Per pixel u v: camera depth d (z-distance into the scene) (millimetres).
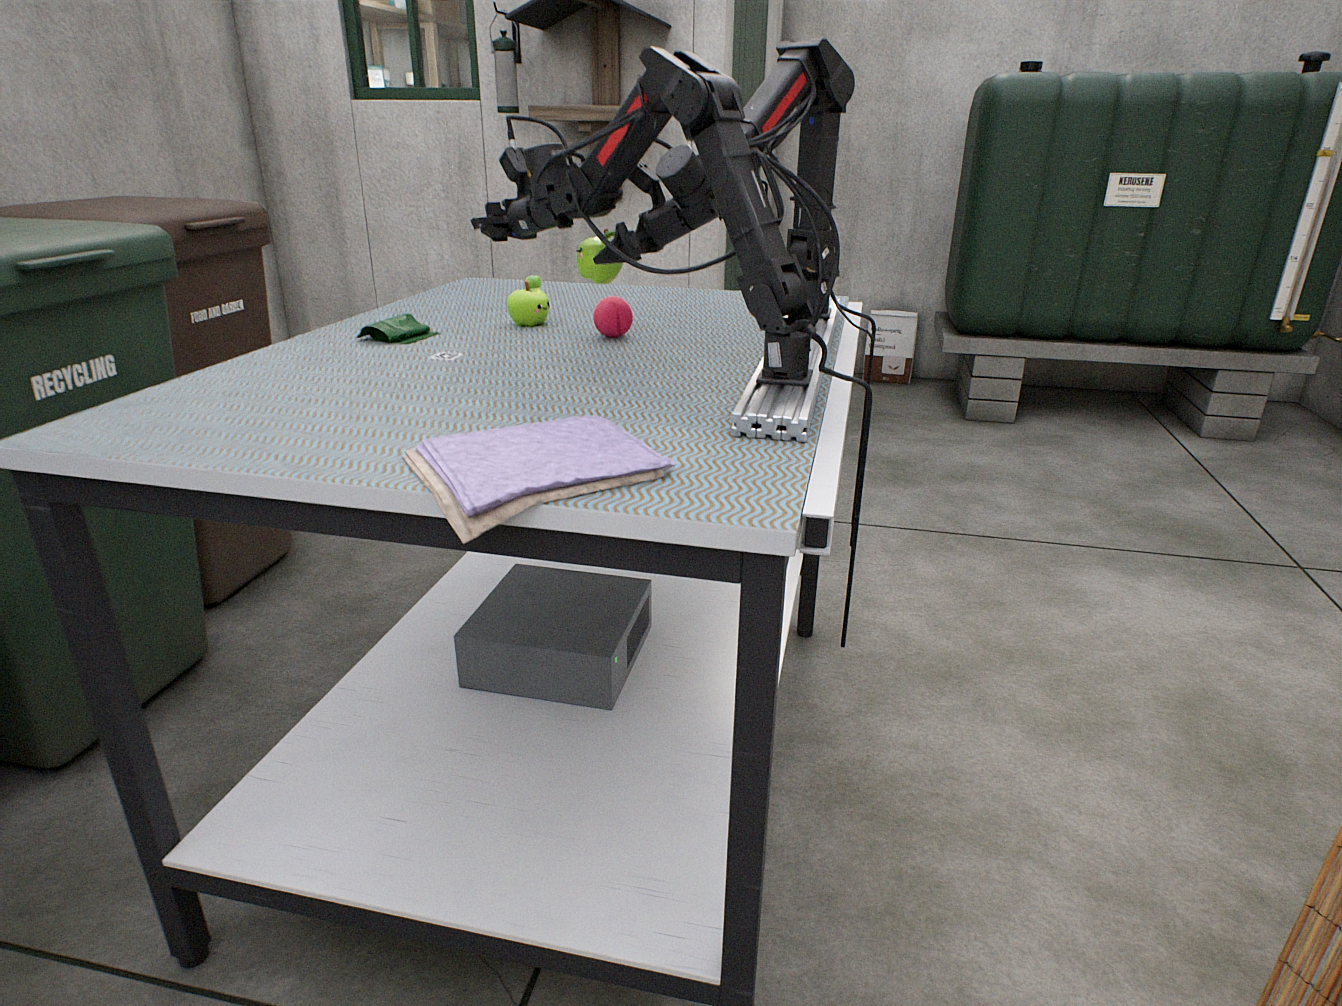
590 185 1226
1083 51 3822
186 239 1970
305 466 925
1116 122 3298
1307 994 1313
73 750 1727
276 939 1382
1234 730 1892
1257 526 2878
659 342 1475
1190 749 1832
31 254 1433
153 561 1849
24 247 1431
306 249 3197
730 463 947
